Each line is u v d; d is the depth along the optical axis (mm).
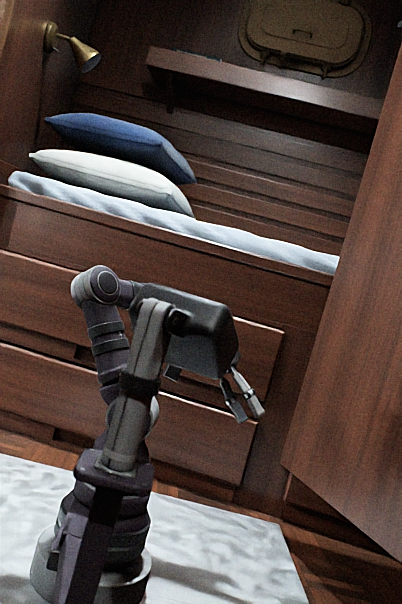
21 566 807
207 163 2022
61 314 1311
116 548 758
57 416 1318
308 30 1927
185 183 1857
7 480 1057
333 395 1074
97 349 791
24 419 1350
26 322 1323
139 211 1350
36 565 773
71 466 1246
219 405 1289
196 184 2021
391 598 1053
